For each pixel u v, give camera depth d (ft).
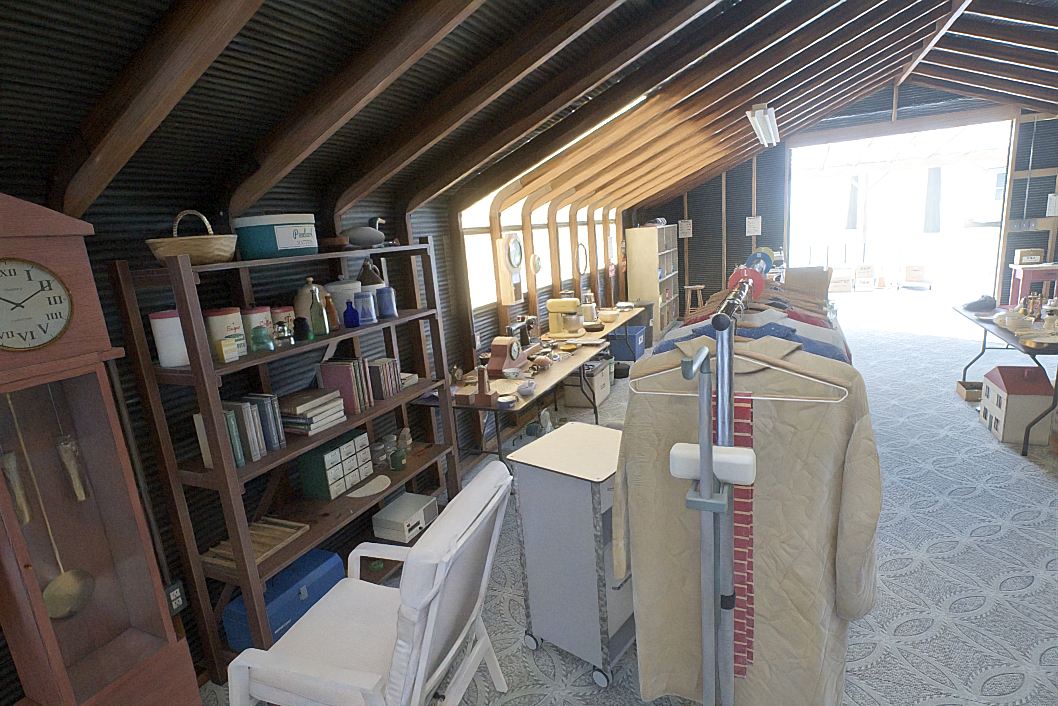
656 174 20.351
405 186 11.003
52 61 4.595
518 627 8.084
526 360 13.717
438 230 12.789
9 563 5.062
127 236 6.797
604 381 18.189
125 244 6.783
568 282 20.271
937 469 11.694
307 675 5.100
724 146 20.968
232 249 6.720
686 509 4.458
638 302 24.918
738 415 3.728
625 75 10.630
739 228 29.098
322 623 6.392
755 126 16.848
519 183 14.205
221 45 4.563
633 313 20.008
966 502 10.349
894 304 30.605
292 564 7.969
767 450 4.029
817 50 14.160
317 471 8.553
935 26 17.595
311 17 5.436
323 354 9.721
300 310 8.312
